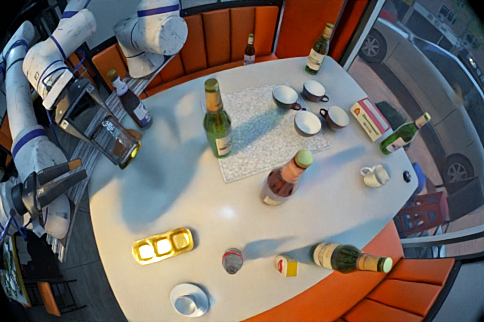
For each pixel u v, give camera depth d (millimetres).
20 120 144
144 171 520
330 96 694
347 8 607
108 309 807
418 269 497
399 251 729
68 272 837
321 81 727
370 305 547
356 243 476
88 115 1465
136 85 657
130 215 466
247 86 673
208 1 679
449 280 246
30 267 392
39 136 216
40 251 633
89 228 1054
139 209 476
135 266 410
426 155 1593
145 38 407
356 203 526
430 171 1504
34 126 195
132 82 629
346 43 797
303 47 934
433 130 1474
